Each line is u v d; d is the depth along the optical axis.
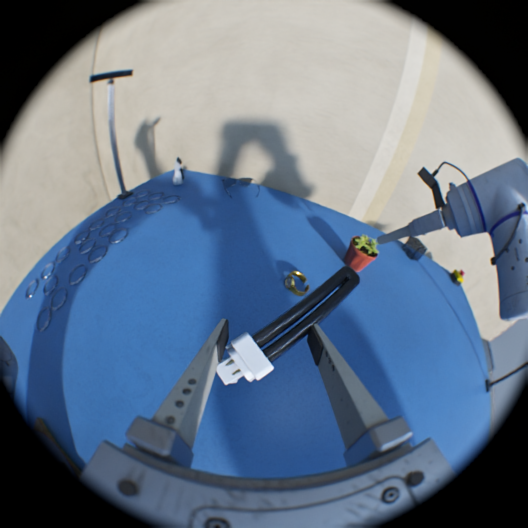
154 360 0.214
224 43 0.343
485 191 0.091
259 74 0.465
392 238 0.310
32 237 0.579
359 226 0.658
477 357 0.239
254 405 0.200
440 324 0.349
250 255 0.422
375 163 0.591
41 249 0.724
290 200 0.691
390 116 0.415
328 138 0.603
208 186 0.674
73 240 0.332
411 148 0.461
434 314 0.377
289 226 0.544
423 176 0.207
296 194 0.854
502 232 0.070
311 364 0.260
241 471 0.116
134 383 0.176
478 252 0.511
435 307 0.400
